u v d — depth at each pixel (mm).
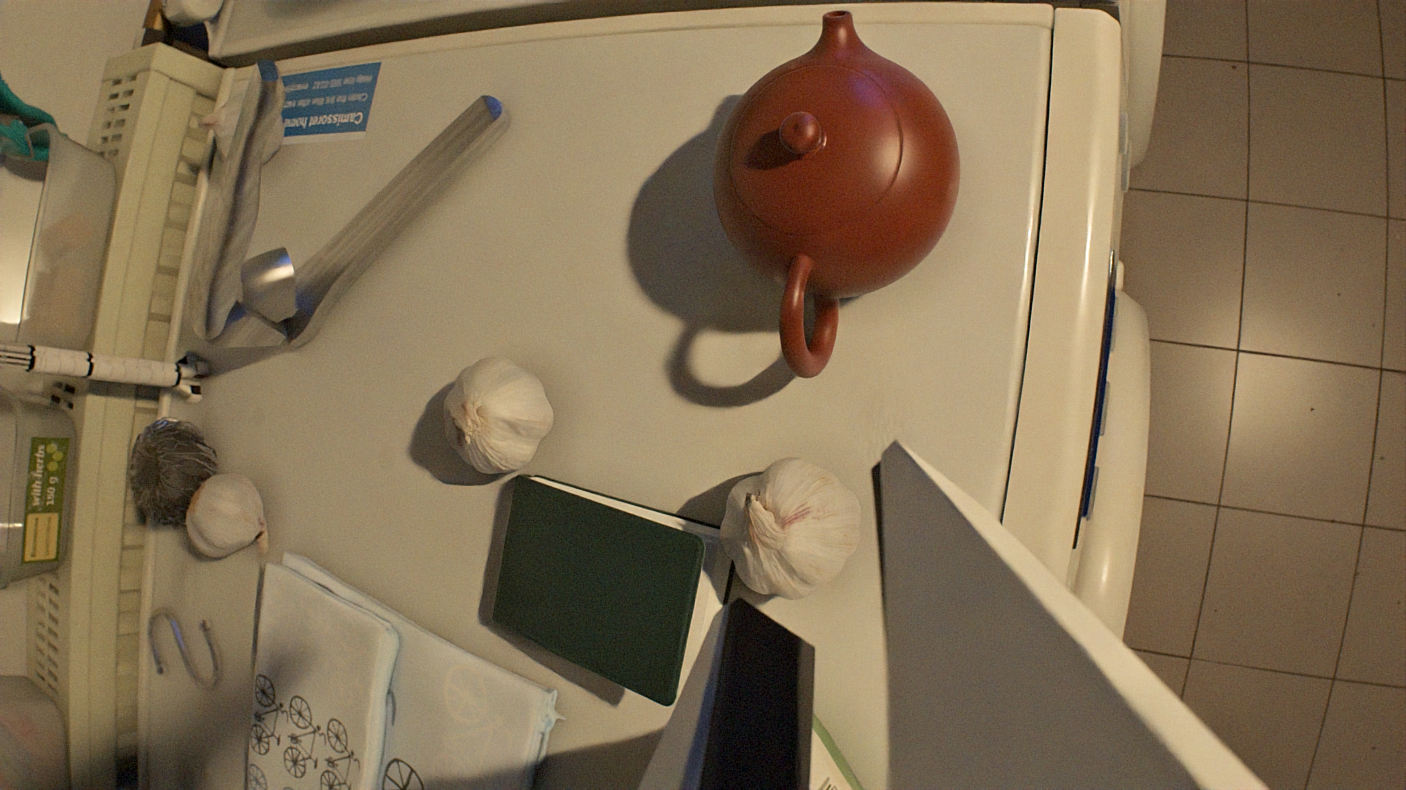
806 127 255
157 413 529
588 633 325
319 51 508
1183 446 983
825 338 307
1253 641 913
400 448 411
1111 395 452
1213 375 976
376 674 382
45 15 477
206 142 519
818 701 309
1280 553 913
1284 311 942
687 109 362
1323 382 912
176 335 509
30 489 432
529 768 349
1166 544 978
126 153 479
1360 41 915
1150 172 1034
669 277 357
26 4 461
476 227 405
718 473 338
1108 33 293
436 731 370
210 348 493
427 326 412
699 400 345
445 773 366
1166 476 988
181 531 491
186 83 505
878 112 262
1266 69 973
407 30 460
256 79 303
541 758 348
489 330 394
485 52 417
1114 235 333
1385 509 858
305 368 449
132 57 493
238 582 460
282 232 472
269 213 480
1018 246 297
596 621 324
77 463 467
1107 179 292
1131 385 456
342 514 425
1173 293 1008
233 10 535
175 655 486
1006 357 295
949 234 309
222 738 458
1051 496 284
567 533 338
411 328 416
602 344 367
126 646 513
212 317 390
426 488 401
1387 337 879
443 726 368
